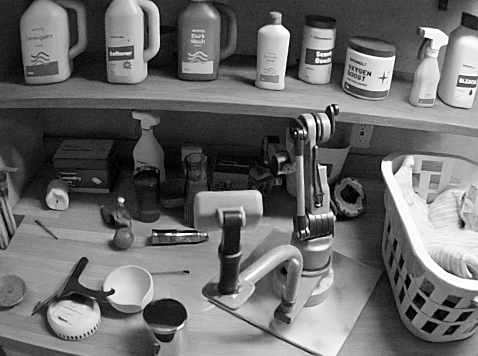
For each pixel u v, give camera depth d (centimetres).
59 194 120.8
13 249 108.4
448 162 112.7
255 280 66.7
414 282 86.9
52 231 116.4
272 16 95.1
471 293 75.7
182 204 127.8
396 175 103.7
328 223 90.7
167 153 145.3
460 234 100.9
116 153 136.8
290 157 105.4
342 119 98.5
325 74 108.4
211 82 106.8
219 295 62.4
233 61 120.9
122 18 93.9
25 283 96.2
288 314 86.4
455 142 140.4
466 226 112.9
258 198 59.5
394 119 97.8
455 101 105.5
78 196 130.8
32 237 113.4
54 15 94.1
